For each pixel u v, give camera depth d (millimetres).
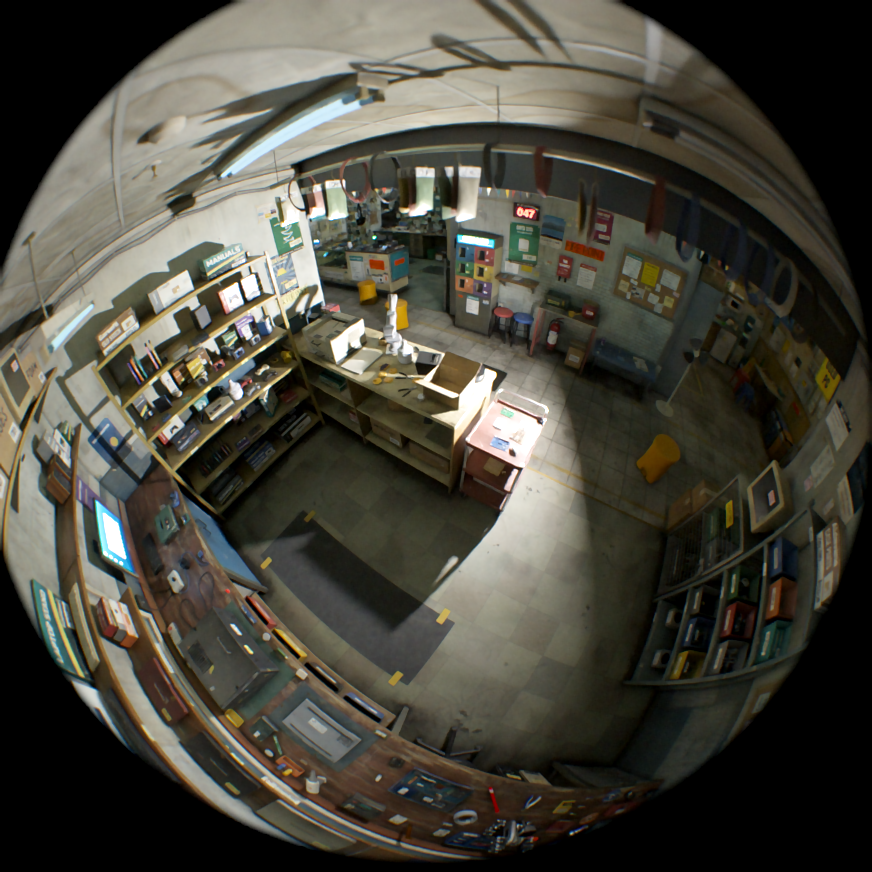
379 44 198
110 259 789
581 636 1426
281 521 2199
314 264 2469
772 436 2095
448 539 2109
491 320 4079
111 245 738
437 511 2287
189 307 1582
